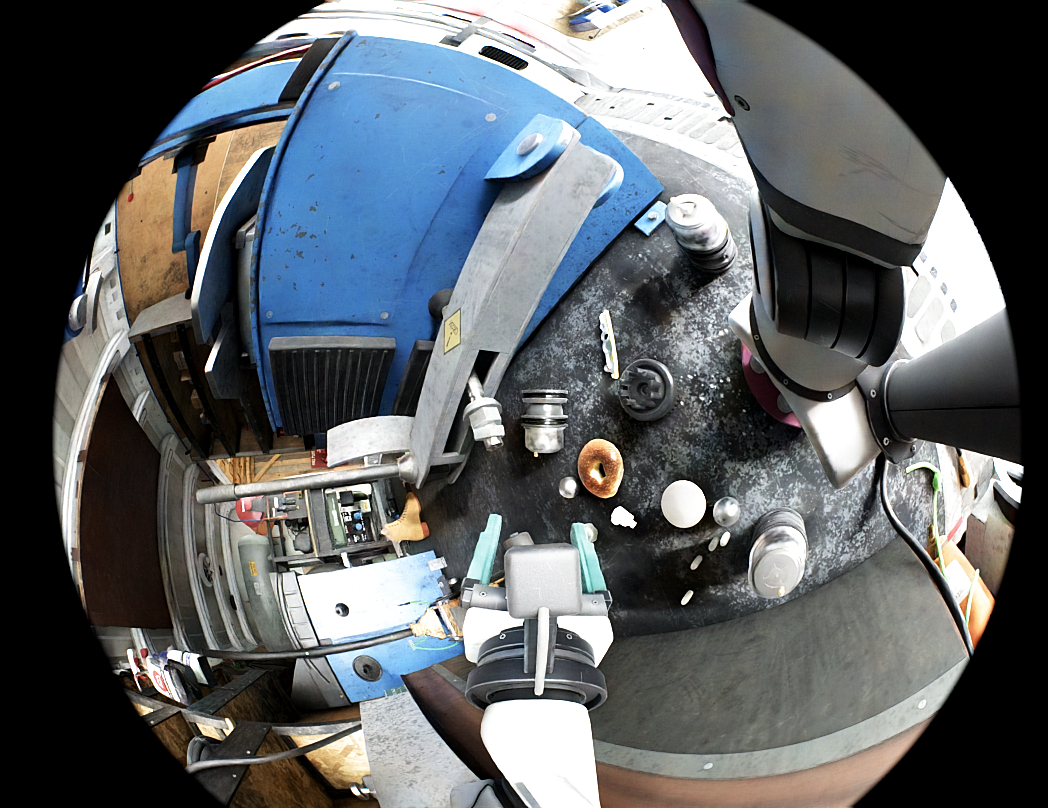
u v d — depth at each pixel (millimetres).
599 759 134
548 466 623
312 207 161
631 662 355
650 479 443
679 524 379
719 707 139
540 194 205
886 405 68
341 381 435
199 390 490
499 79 94
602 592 167
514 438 706
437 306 411
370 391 501
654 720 176
